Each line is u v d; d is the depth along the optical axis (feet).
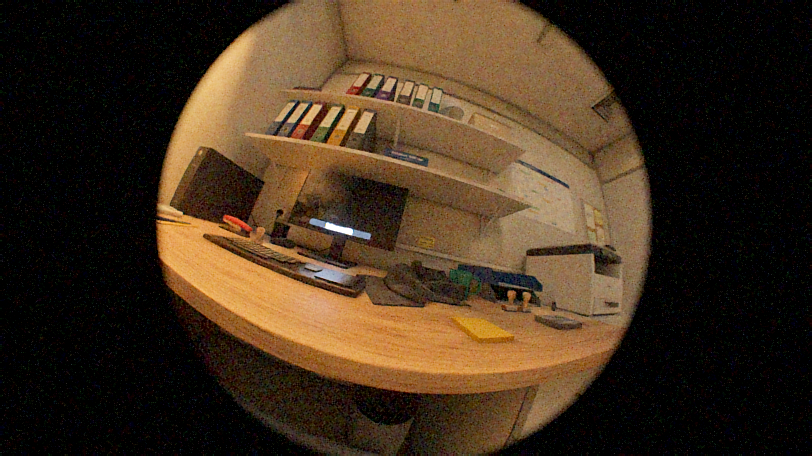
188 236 0.625
